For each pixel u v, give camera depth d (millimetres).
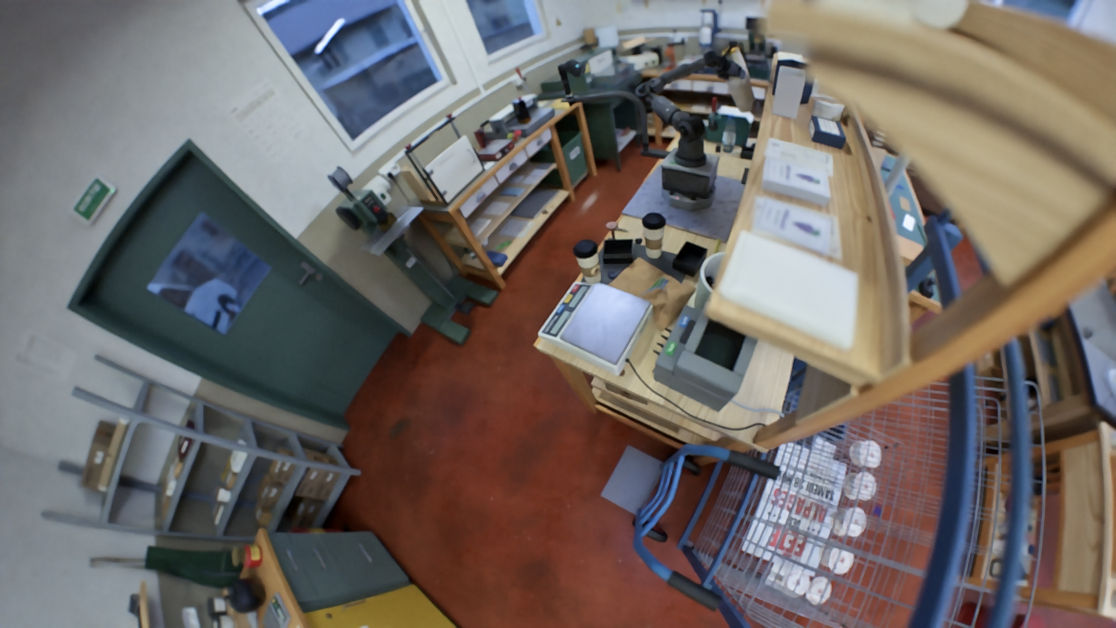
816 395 385
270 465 1382
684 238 1029
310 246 1441
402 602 1145
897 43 52
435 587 1388
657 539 1150
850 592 832
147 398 730
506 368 2017
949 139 67
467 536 1520
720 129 1227
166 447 838
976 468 763
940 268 220
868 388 258
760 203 390
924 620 88
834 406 326
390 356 2391
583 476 1552
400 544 1567
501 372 2012
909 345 196
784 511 800
